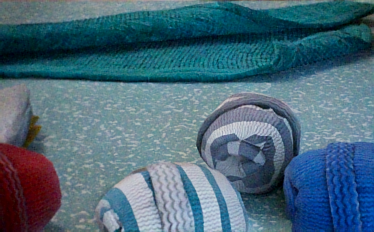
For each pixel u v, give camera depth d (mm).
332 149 549
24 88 731
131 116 778
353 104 811
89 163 685
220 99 820
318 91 843
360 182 533
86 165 682
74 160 690
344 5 1057
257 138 610
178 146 718
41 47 914
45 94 828
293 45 895
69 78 868
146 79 861
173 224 501
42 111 787
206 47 959
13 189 531
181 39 985
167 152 706
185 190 513
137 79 861
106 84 856
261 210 615
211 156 622
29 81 862
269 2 1162
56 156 697
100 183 652
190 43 972
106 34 933
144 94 831
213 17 969
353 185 530
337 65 918
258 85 857
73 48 930
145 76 862
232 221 527
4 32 905
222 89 846
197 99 820
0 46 895
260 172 619
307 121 771
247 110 622
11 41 899
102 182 654
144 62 908
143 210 503
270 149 609
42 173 551
